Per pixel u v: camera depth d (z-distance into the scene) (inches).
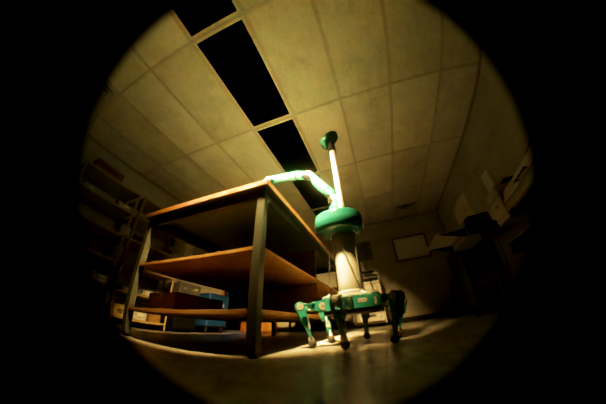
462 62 78.47
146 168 126.74
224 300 153.38
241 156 123.74
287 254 83.21
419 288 167.05
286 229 68.95
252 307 33.99
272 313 38.33
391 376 15.06
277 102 94.90
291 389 13.99
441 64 80.15
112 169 99.42
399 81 87.75
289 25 68.33
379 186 157.27
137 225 115.33
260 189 48.28
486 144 93.93
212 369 20.36
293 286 75.46
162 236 129.81
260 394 12.68
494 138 85.97
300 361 26.57
